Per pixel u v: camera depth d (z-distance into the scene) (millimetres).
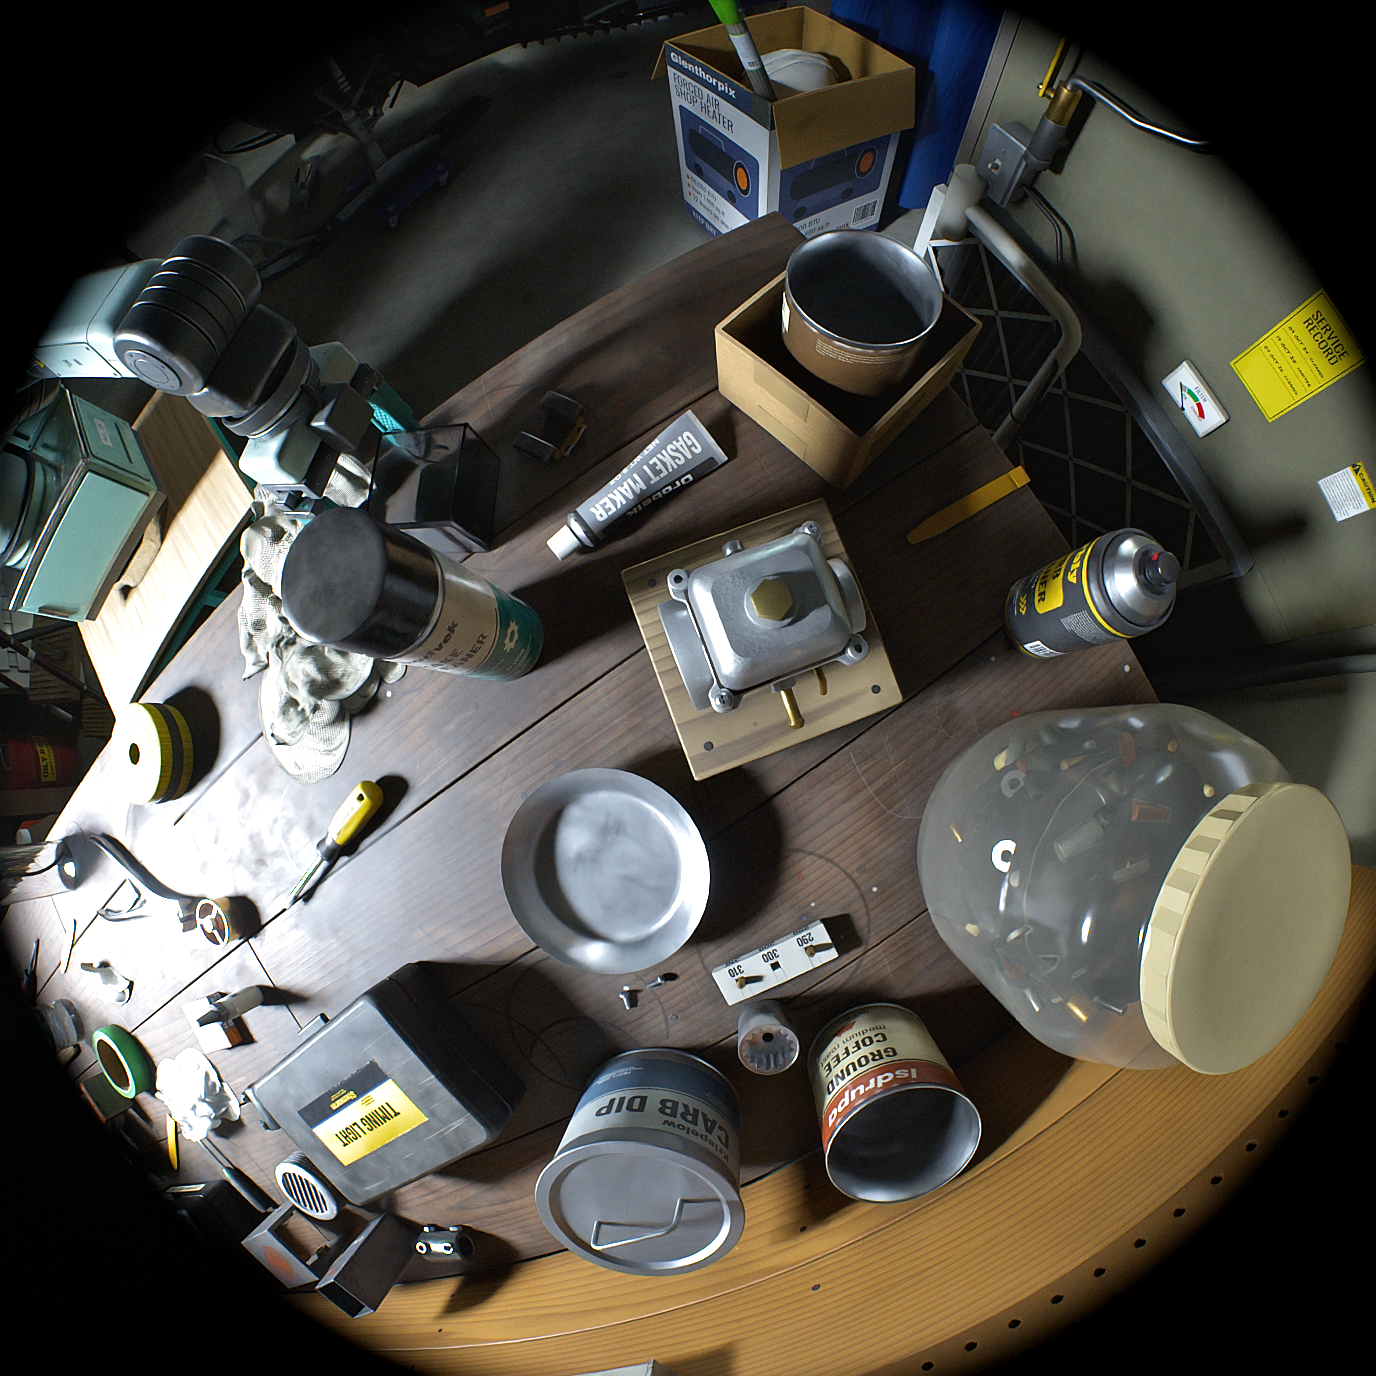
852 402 430
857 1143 395
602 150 1563
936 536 484
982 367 878
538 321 1524
